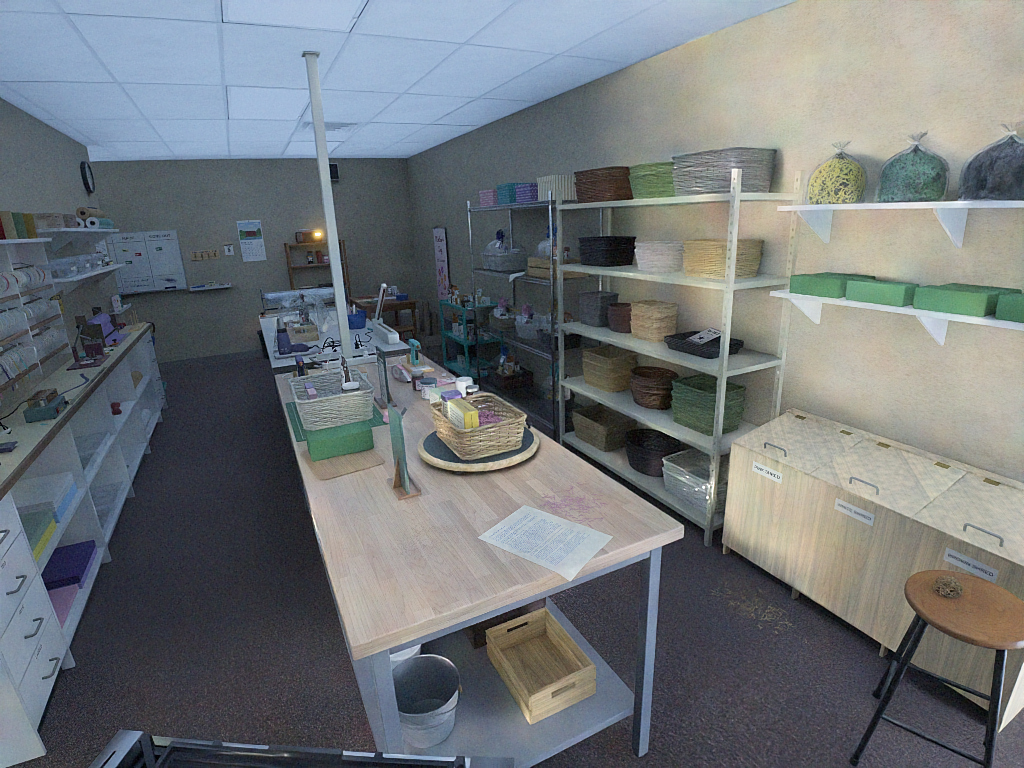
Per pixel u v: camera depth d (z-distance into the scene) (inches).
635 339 129.60
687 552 110.58
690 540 114.63
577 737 63.32
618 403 135.12
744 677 79.51
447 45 113.19
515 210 200.85
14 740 67.13
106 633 92.46
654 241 127.95
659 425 120.01
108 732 73.10
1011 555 63.64
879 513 77.89
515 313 197.29
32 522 87.02
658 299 139.40
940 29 74.10
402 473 65.69
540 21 101.27
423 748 62.39
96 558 108.17
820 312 99.38
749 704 74.90
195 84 130.65
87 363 138.15
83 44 96.88
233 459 164.31
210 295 279.61
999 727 67.07
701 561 107.45
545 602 81.29
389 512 62.25
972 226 75.46
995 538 66.63
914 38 77.35
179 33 96.06
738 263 101.41
